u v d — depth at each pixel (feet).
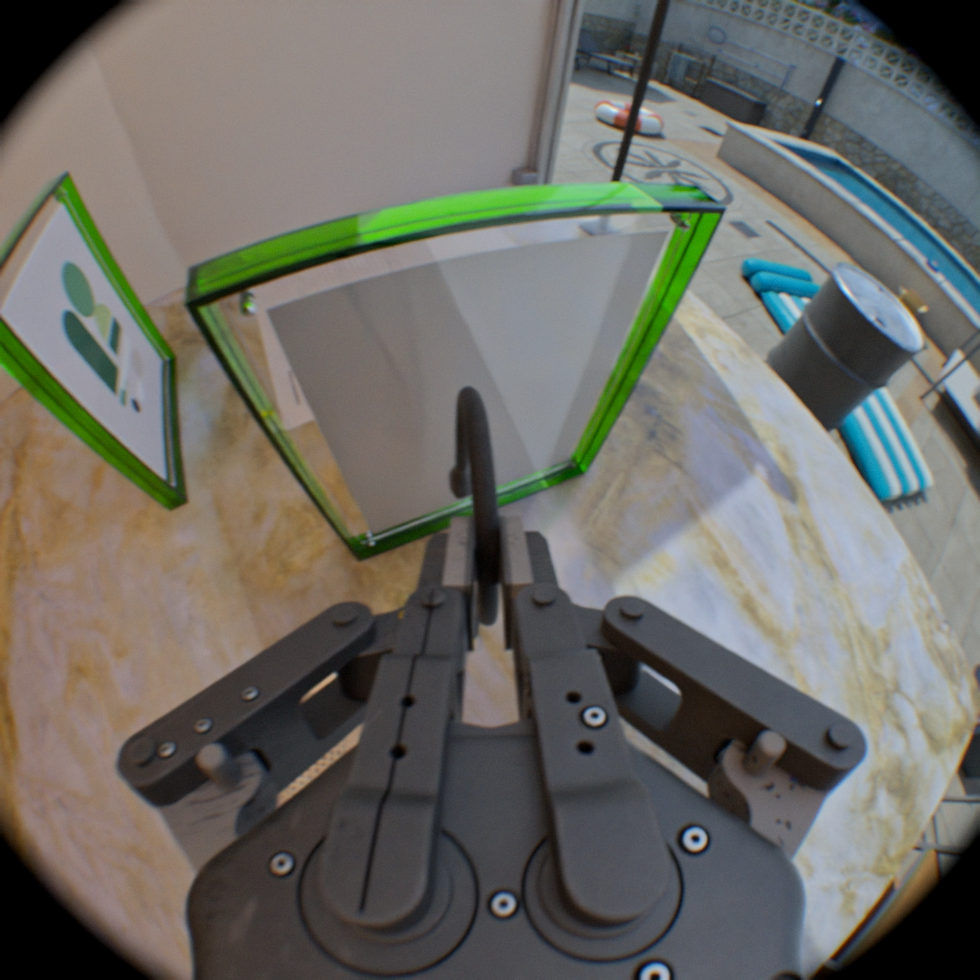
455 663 0.236
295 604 1.154
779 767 0.165
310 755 0.228
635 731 1.051
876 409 5.535
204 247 1.718
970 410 5.576
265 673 0.215
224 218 1.662
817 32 10.692
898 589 1.289
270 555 1.215
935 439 5.948
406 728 0.172
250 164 1.511
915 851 2.462
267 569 1.194
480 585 0.416
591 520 1.353
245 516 1.265
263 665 0.221
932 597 1.274
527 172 2.325
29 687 0.855
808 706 0.174
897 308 3.672
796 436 1.609
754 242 8.342
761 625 1.212
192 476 1.313
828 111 13.096
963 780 2.832
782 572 1.305
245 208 1.689
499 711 1.065
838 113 12.677
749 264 6.986
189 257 1.705
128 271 1.524
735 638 1.190
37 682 0.873
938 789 0.848
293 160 1.623
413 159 1.973
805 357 4.306
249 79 1.153
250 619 1.117
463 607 0.303
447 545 0.360
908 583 1.304
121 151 1.054
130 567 1.134
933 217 11.341
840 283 3.495
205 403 1.461
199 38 0.862
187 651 1.043
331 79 1.355
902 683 1.096
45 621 0.982
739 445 1.550
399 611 0.299
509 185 2.431
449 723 0.199
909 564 1.348
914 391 6.566
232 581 1.163
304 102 1.392
